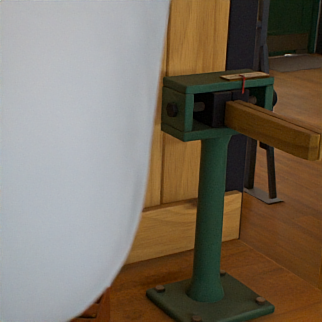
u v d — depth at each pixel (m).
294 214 3.825
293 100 6.095
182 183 1.314
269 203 3.939
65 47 0.128
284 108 5.842
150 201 1.289
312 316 1.141
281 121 0.945
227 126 1.034
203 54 1.257
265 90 1.071
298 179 4.322
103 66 0.135
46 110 0.124
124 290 1.193
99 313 0.896
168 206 1.292
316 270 3.244
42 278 0.133
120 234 0.150
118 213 0.146
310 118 5.590
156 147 1.262
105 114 0.135
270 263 1.304
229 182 1.371
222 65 1.284
